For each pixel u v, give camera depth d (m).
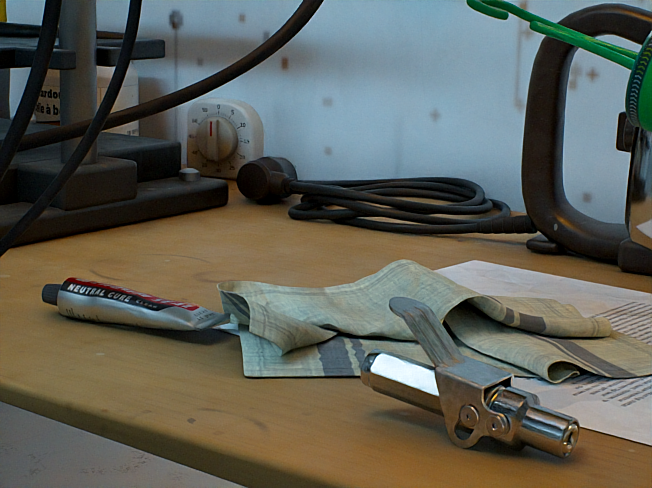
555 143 1.007
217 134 1.295
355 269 0.954
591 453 0.610
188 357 0.739
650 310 0.858
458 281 0.922
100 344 0.759
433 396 0.622
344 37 1.294
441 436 0.627
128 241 1.027
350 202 1.094
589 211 1.171
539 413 0.598
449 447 0.613
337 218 1.115
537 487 0.569
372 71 1.281
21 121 0.462
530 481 0.575
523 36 1.183
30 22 1.544
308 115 1.332
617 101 1.141
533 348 0.718
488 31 1.202
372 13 1.271
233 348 0.757
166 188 1.127
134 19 0.471
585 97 1.157
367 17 1.275
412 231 1.072
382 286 0.819
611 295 0.894
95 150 1.062
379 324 0.773
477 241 1.057
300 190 1.132
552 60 0.991
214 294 0.875
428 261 0.984
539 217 1.012
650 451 0.614
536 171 1.009
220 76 0.517
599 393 0.691
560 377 0.706
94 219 1.055
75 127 0.489
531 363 0.708
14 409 0.643
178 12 1.411
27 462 0.577
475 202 1.139
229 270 0.942
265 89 1.359
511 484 0.572
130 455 0.588
